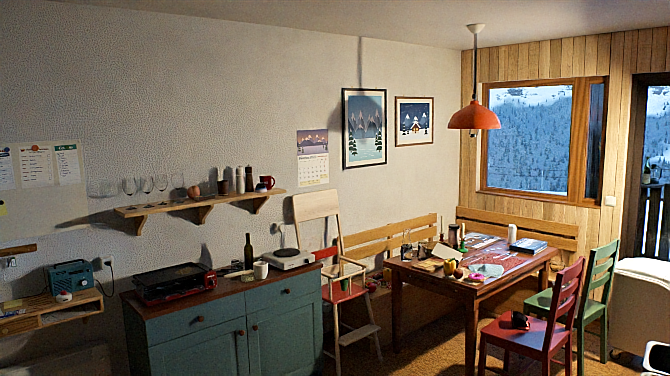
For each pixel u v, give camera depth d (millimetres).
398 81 3976
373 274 3941
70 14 2288
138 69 2545
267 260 3028
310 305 3050
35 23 2190
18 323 2064
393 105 3966
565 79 3879
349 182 3717
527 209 4213
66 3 2270
